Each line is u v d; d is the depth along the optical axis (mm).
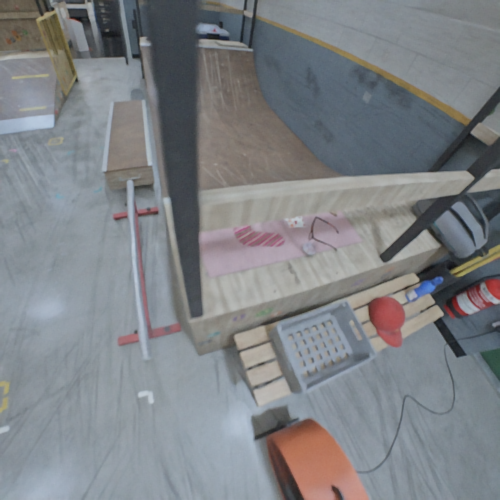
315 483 624
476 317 1322
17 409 960
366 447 1099
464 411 1256
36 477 826
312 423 854
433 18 1151
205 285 797
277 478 913
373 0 1449
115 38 5679
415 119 1450
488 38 955
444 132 1296
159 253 1649
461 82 1130
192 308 642
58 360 1132
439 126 1315
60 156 2153
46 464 862
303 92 2526
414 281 1268
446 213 1040
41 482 820
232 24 3848
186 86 190
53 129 2443
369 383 1311
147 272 1546
